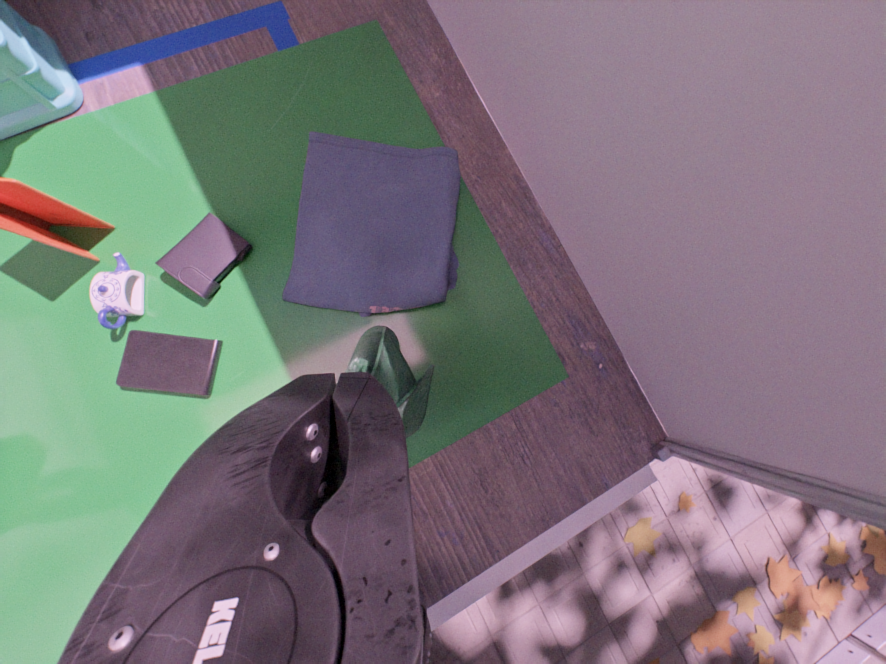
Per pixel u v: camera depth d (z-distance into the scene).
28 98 0.436
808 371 0.283
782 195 0.244
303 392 0.124
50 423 0.413
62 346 0.426
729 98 0.247
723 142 0.263
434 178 0.493
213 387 0.439
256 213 0.476
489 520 0.459
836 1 0.184
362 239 0.459
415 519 0.448
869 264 0.219
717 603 1.199
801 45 0.203
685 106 0.276
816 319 0.261
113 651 0.053
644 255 0.386
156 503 0.076
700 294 0.343
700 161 0.285
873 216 0.208
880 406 0.249
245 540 0.069
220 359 0.445
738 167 0.262
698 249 0.323
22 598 0.386
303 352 0.458
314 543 0.080
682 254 0.341
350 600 0.061
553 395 0.493
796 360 0.288
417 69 0.540
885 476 0.267
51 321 0.428
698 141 0.279
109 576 0.062
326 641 0.056
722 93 0.249
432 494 0.455
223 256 0.442
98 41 0.487
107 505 0.408
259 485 0.081
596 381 0.503
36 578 0.390
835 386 0.270
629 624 1.157
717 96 0.253
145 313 0.442
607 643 1.138
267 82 0.505
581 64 0.347
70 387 0.420
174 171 0.471
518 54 0.422
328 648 0.055
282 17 0.525
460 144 0.530
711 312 0.341
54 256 0.439
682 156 0.296
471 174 0.526
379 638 0.056
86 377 0.424
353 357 0.289
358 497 0.080
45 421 0.412
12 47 0.392
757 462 0.373
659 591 1.181
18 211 0.405
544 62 0.390
